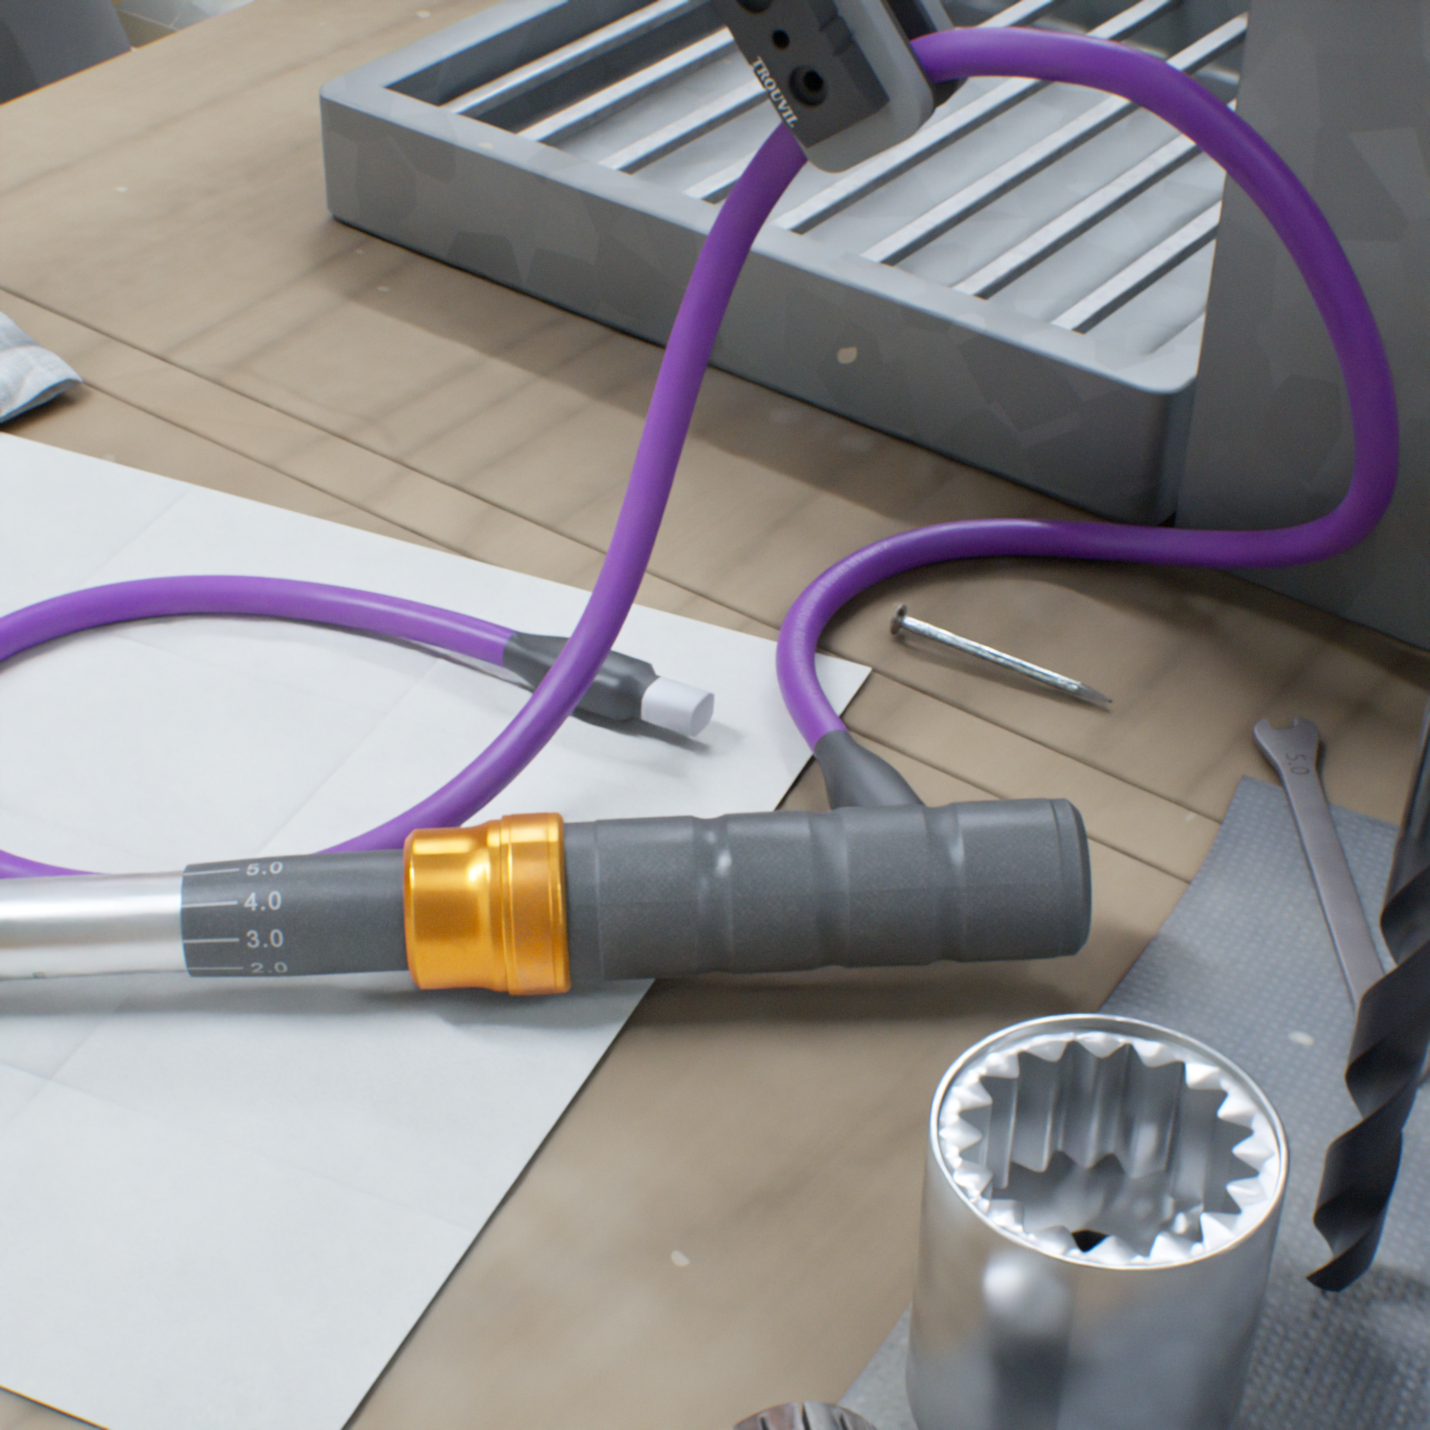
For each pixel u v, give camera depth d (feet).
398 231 2.116
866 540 1.810
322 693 1.653
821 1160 1.356
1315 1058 1.414
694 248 1.936
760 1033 1.428
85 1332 1.253
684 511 1.834
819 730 1.582
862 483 1.867
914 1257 1.306
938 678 1.686
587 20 2.288
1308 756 1.611
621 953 1.390
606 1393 1.236
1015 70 1.349
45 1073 1.387
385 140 2.076
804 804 1.583
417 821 1.500
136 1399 1.223
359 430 1.910
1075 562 1.794
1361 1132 1.212
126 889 1.396
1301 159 1.604
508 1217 1.321
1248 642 1.724
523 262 2.048
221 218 2.167
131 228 2.150
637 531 1.517
